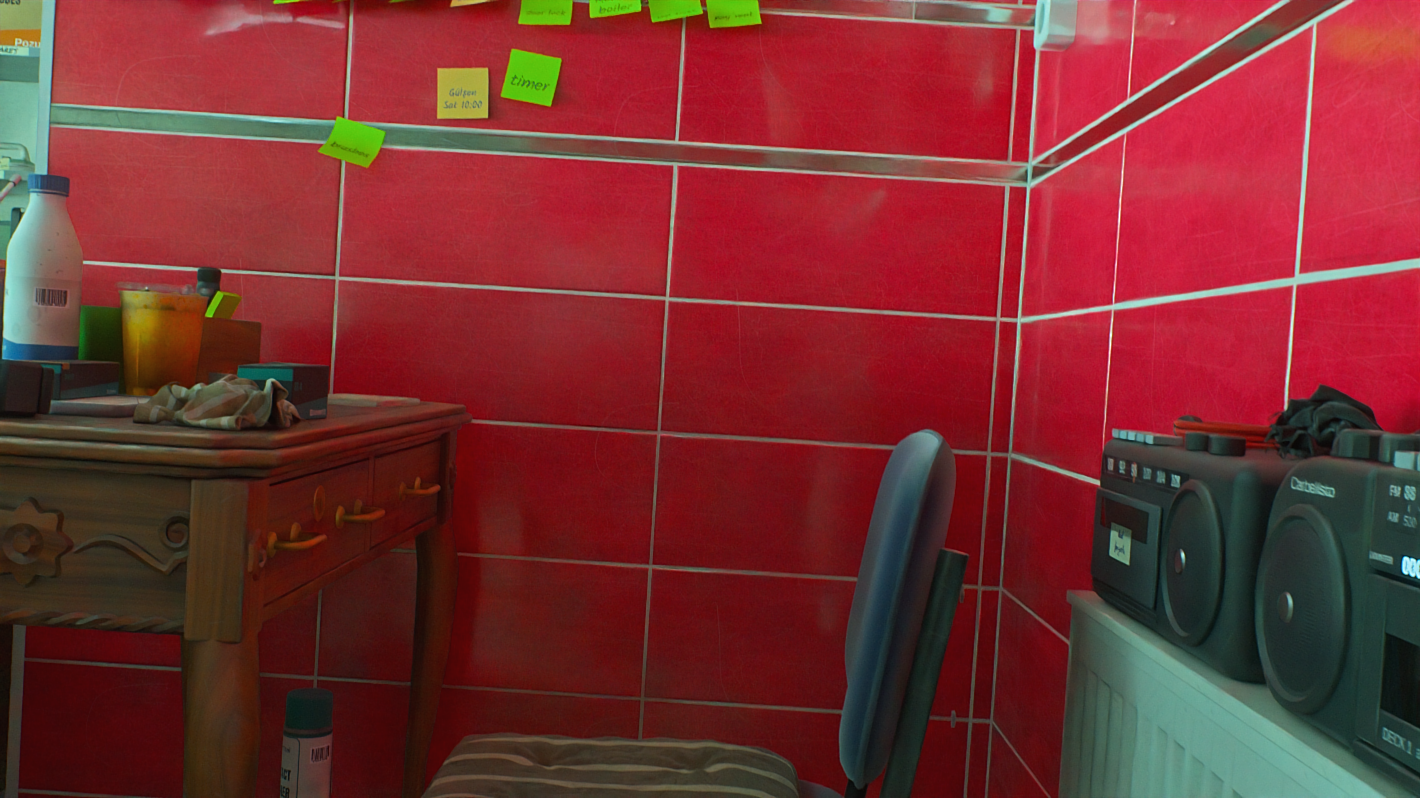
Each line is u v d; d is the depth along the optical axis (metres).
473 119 2.068
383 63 2.066
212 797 1.109
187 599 1.118
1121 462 1.022
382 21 2.064
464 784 1.179
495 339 2.078
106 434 1.101
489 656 2.093
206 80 2.070
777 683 2.089
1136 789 0.943
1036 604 1.852
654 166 2.067
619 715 2.093
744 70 2.061
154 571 1.132
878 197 2.065
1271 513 0.745
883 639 0.961
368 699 2.097
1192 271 1.315
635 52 2.062
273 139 2.073
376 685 2.096
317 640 2.096
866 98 2.061
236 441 1.121
